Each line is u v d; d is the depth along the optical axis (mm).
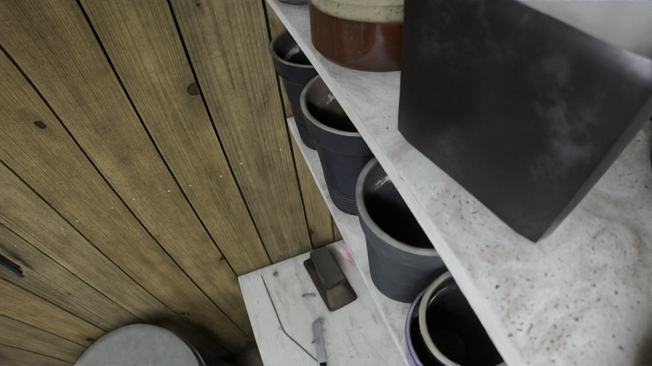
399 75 347
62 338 1079
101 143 625
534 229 207
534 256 216
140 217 813
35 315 925
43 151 580
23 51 450
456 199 248
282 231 1093
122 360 982
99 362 975
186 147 721
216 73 626
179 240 935
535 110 162
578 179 162
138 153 680
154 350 1007
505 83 170
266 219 1016
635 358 168
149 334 1041
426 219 244
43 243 739
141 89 584
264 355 1016
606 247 215
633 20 123
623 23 125
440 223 236
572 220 231
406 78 239
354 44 328
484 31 163
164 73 581
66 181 650
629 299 190
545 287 201
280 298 1136
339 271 1060
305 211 1065
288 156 862
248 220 986
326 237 1225
